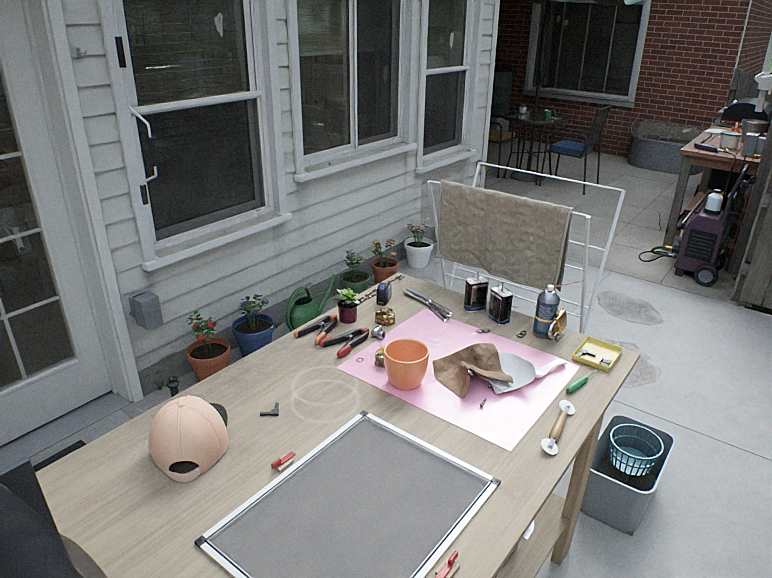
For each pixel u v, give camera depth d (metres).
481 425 1.348
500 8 7.982
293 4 2.808
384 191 3.936
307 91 5.680
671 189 6.279
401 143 3.919
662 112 7.166
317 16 3.285
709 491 2.266
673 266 4.335
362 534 1.061
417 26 3.701
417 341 1.501
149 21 6.338
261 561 1.000
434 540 1.051
